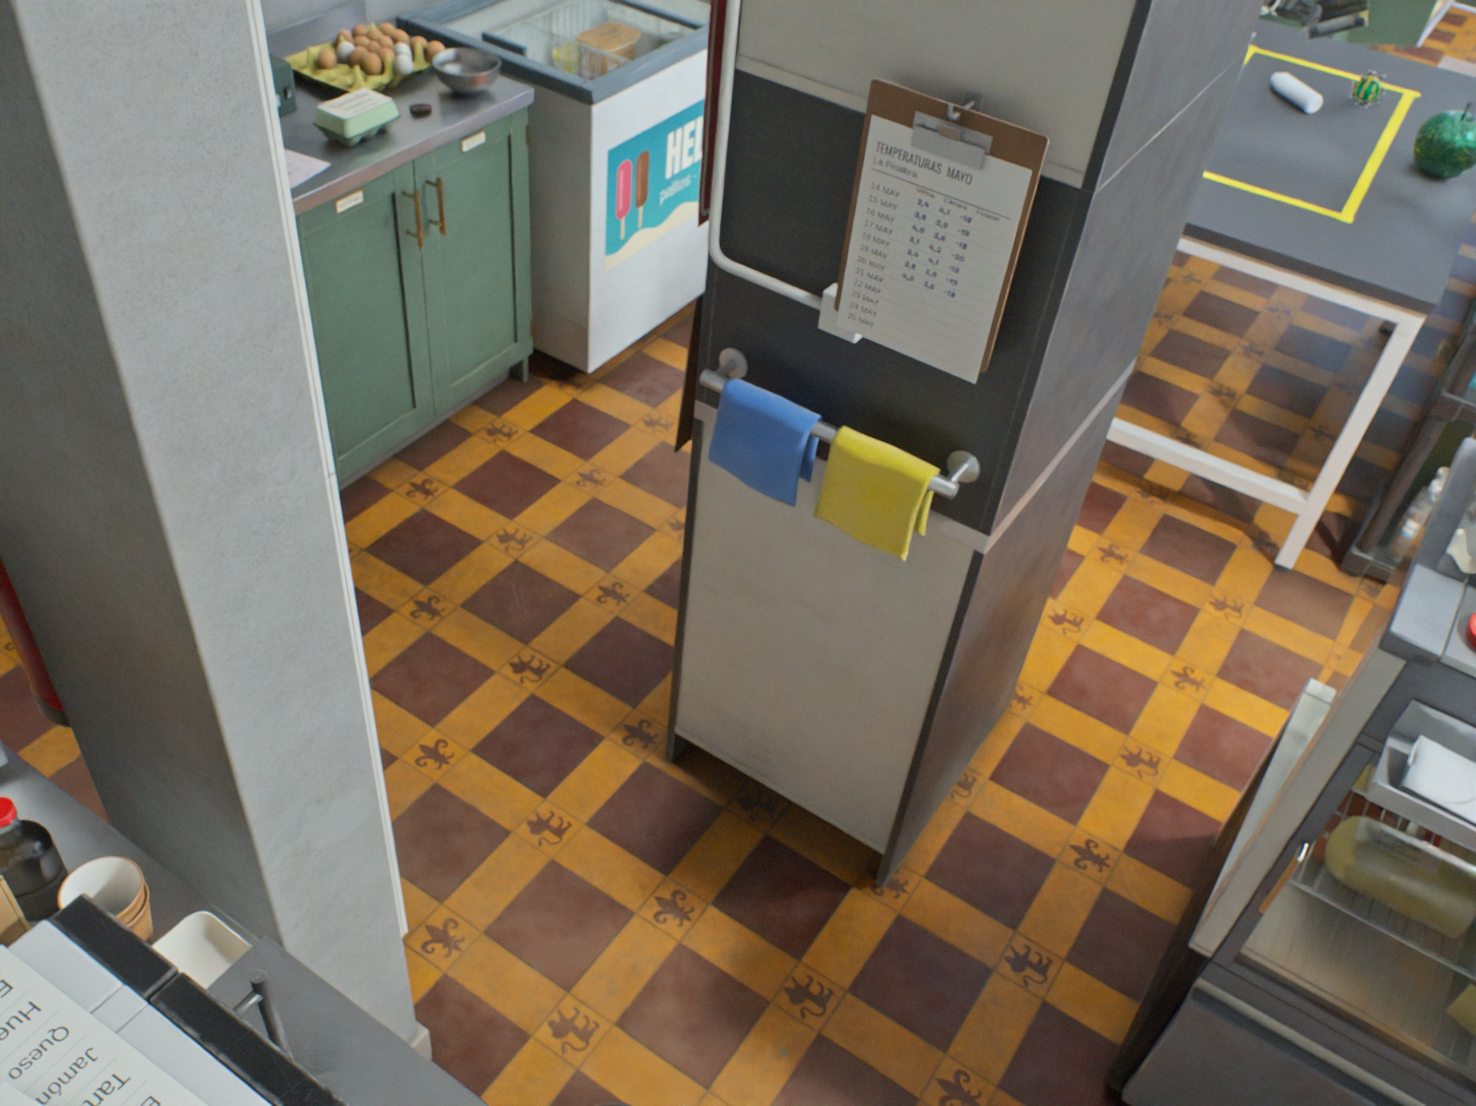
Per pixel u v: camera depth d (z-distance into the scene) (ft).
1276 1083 6.301
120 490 3.799
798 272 5.915
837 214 5.623
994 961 7.880
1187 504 11.292
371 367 9.890
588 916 7.887
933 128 4.973
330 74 9.645
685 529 7.366
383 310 9.719
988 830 8.589
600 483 10.875
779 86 5.438
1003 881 8.306
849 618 7.015
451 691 9.097
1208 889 7.010
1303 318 13.767
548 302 11.473
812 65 5.311
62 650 4.902
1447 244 9.538
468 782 8.542
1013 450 5.779
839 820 8.083
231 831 4.941
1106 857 8.505
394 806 8.358
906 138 5.062
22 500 4.288
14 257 3.374
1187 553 10.812
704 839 8.360
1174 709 9.513
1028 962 7.894
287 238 3.712
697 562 7.488
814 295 5.872
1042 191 5.030
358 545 10.099
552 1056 7.230
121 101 3.057
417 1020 7.320
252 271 3.626
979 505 6.060
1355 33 17.265
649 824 8.412
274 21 9.832
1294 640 10.147
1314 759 5.245
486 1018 7.361
